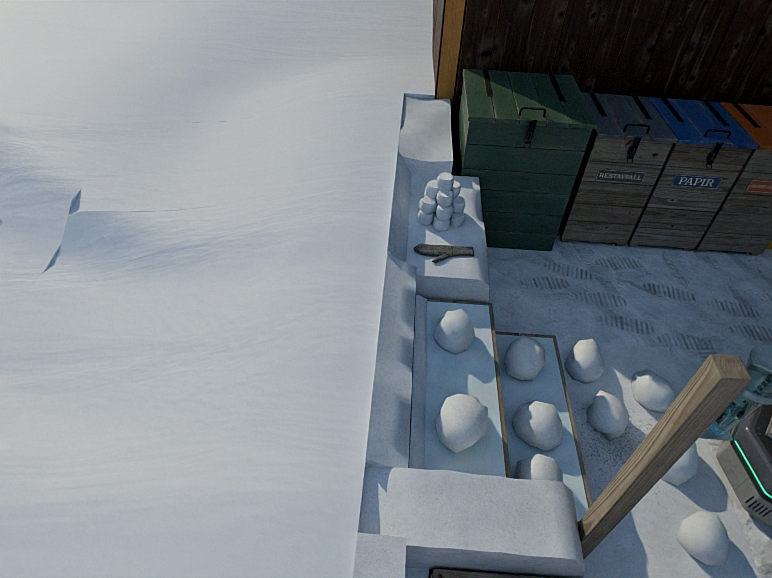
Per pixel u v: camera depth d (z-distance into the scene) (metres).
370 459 1.312
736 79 2.721
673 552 1.669
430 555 1.232
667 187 2.537
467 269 1.988
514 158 2.398
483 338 1.881
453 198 2.100
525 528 1.234
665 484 1.840
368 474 1.328
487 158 2.409
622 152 2.420
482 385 1.730
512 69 2.774
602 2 2.509
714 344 2.330
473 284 1.969
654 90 2.794
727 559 1.655
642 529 1.722
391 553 1.132
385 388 1.483
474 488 1.298
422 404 1.661
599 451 1.929
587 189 2.578
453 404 1.560
